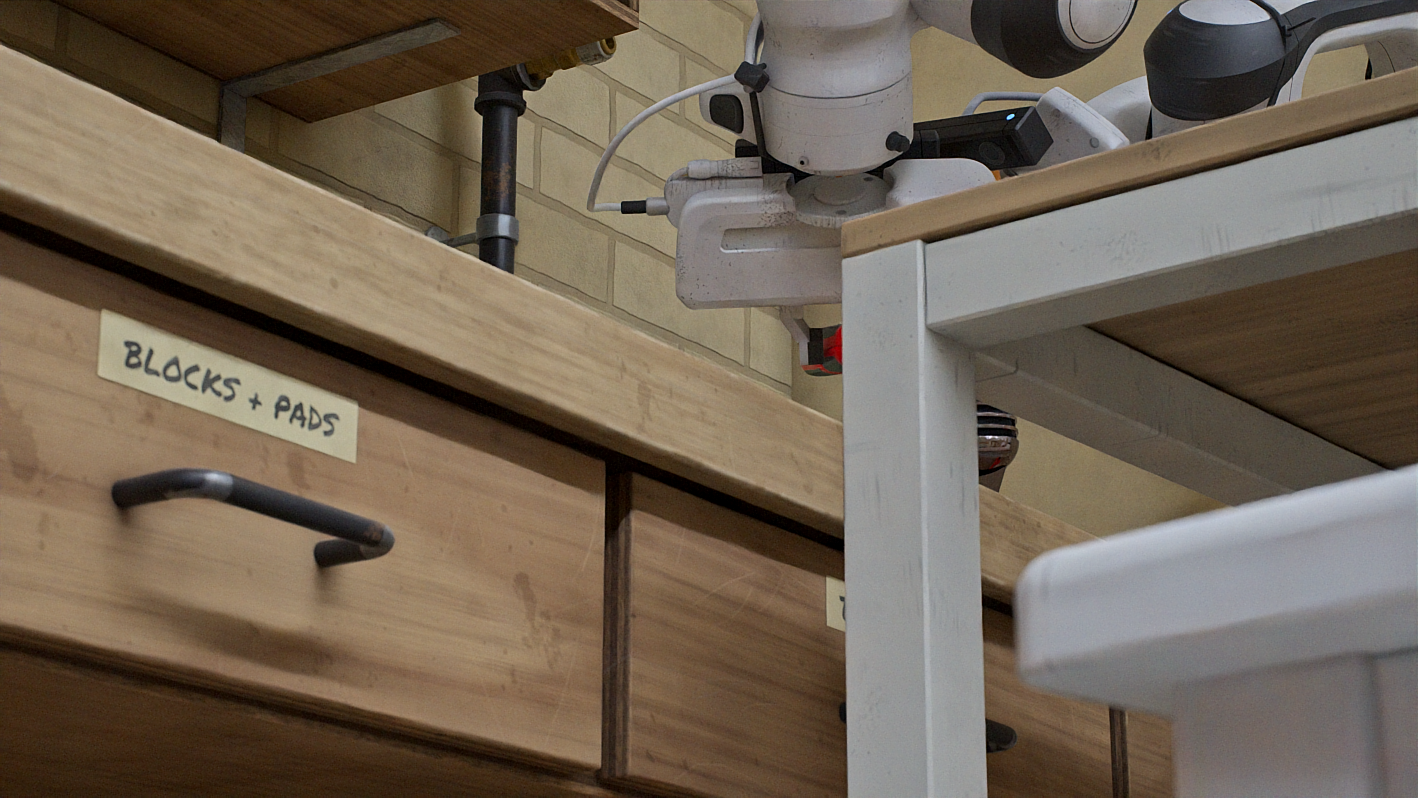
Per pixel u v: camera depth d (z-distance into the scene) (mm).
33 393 978
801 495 1325
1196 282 1122
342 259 1088
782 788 1309
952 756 1134
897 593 1149
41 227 1011
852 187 1752
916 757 1126
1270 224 1087
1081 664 497
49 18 1978
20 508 965
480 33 2021
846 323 1197
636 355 1236
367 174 2224
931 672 1133
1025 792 1492
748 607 1311
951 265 1173
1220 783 499
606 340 1219
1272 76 1900
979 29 1658
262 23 2009
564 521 1208
